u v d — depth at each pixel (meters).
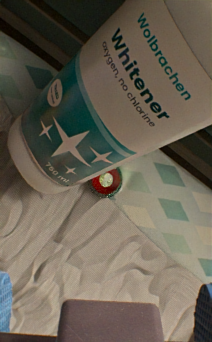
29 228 0.392
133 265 0.417
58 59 1.215
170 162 0.412
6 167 0.379
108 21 0.255
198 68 0.220
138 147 0.273
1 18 1.199
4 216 0.385
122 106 0.257
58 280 0.405
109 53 0.250
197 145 1.096
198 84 0.224
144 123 0.255
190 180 0.419
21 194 0.385
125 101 0.254
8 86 0.371
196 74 0.222
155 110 0.246
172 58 0.226
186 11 0.212
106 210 0.403
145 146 0.272
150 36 0.229
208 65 0.217
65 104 0.284
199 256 0.432
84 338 0.128
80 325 0.133
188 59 0.221
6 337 0.157
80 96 0.274
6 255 0.391
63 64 1.241
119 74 0.249
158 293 0.427
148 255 0.417
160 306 0.430
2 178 0.380
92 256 0.408
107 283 0.415
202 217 0.426
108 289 0.416
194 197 0.421
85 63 0.266
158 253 0.418
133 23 0.235
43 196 0.390
